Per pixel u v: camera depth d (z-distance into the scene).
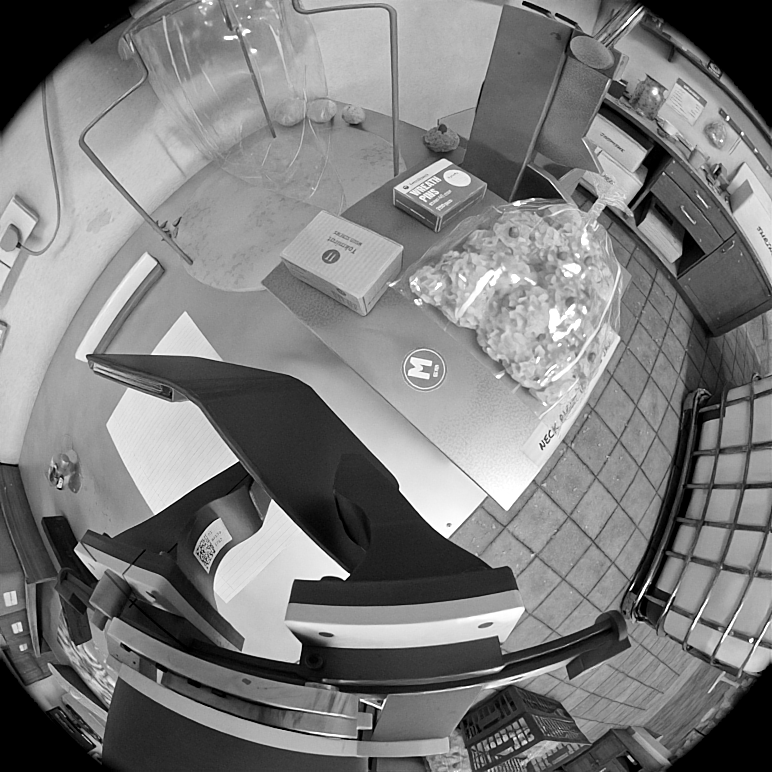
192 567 0.071
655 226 1.042
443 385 0.229
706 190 0.531
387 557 0.067
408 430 0.304
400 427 0.304
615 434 1.086
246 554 0.284
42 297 0.256
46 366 0.336
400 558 0.067
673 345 1.148
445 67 0.511
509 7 0.062
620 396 1.114
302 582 0.051
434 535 0.073
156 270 0.339
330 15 0.211
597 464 1.069
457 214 0.249
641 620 0.796
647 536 0.989
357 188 0.354
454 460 0.219
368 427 0.305
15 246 0.121
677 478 1.027
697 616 0.422
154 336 0.333
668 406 1.094
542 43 0.090
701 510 0.737
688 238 1.093
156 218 0.377
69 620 0.192
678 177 0.641
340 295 0.224
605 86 0.096
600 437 1.088
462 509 0.289
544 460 0.216
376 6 0.082
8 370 0.226
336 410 0.309
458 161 0.369
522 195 0.296
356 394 0.311
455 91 0.639
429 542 0.071
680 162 0.557
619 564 0.977
